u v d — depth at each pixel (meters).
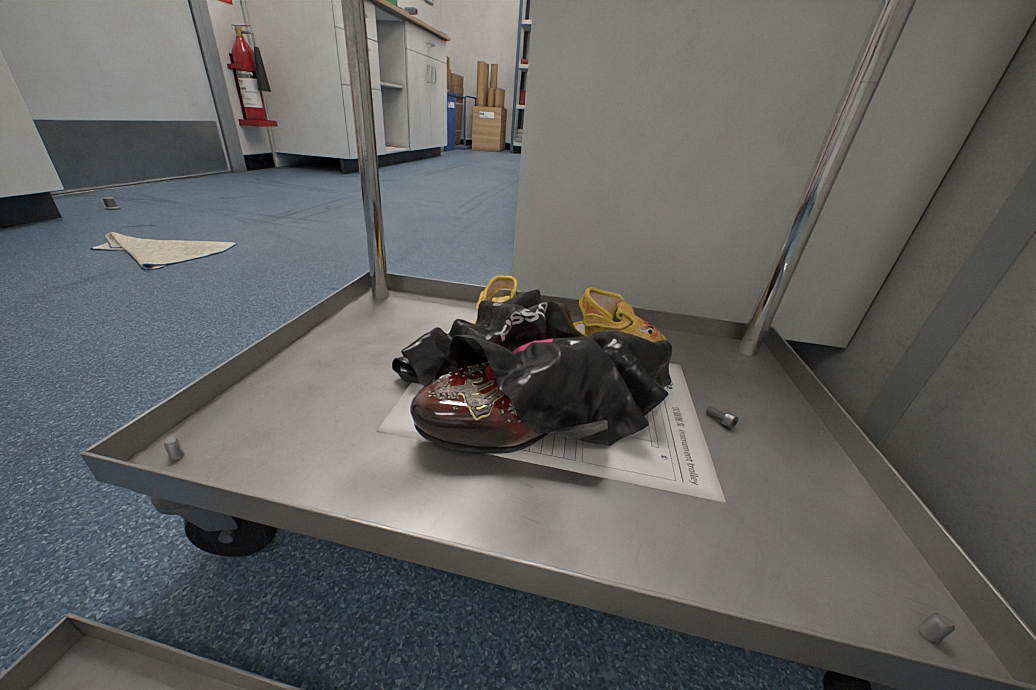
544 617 0.348
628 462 0.345
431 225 1.521
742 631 0.221
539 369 0.328
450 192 2.178
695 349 0.531
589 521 0.292
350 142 2.422
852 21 0.457
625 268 0.647
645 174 0.576
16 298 0.801
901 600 0.256
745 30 0.480
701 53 0.499
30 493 0.422
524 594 0.364
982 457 0.411
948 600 0.257
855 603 0.252
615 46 0.514
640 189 0.587
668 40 0.500
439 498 0.302
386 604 0.349
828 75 0.484
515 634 0.335
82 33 1.555
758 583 0.260
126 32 1.694
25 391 0.561
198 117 2.054
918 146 0.497
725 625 0.221
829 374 0.664
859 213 0.544
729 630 0.223
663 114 0.538
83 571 0.357
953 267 0.476
